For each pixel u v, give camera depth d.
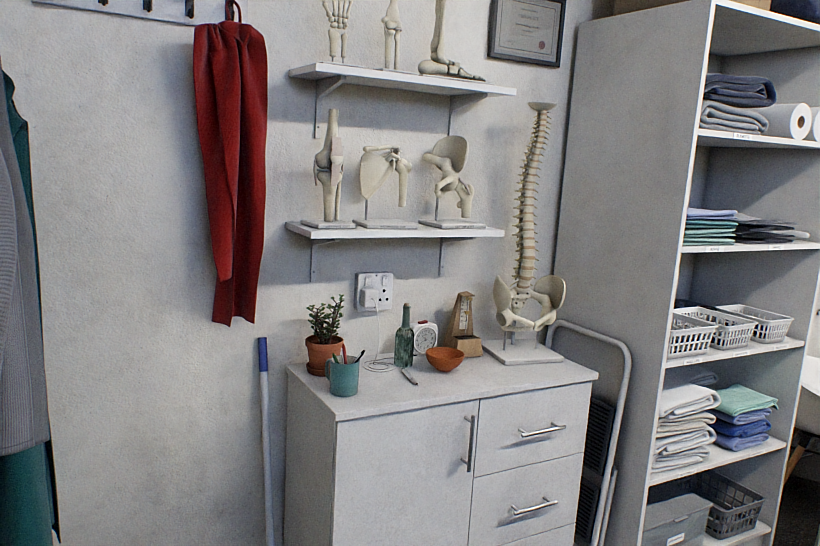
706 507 2.314
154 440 1.827
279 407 1.997
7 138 1.097
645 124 2.008
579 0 2.261
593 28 2.182
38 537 1.516
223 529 1.983
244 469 1.979
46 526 1.547
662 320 1.981
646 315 2.034
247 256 1.805
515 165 2.262
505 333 2.151
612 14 2.345
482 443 1.877
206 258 1.801
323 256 1.972
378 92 1.958
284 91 1.818
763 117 2.064
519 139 2.249
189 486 1.904
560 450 2.044
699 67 1.835
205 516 1.946
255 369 1.935
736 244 2.107
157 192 1.706
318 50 1.843
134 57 1.619
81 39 1.556
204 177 1.757
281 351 1.964
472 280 2.266
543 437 1.996
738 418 2.332
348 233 1.760
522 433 1.897
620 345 2.105
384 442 1.708
